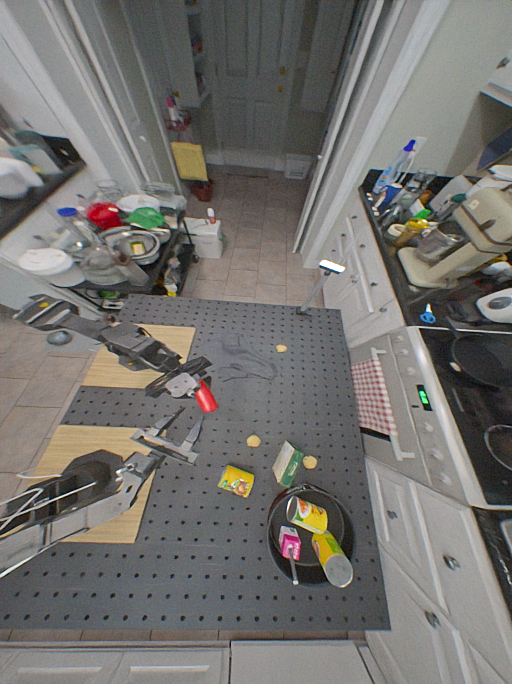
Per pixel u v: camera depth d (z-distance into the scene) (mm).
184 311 953
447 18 735
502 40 773
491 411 604
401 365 774
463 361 680
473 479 515
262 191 2913
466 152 1119
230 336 897
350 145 1225
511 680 419
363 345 1042
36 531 275
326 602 524
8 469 1135
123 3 1242
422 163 1180
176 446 379
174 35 1734
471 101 931
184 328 889
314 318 987
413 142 1010
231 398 767
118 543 551
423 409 658
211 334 914
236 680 721
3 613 479
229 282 1971
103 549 544
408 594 669
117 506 301
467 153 1123
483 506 488
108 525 557
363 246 1183
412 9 767
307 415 755
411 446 686
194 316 943
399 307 869
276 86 2412
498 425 584
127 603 500
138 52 1418
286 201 2823
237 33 2072
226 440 705
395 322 860
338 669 764
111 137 1301
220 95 2506
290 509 590
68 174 1147
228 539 578
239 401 763
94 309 1463
